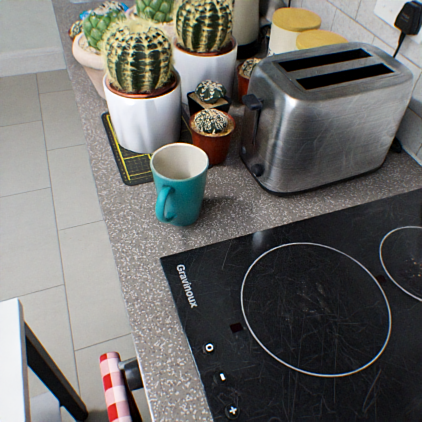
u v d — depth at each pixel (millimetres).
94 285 1594
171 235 625
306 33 799
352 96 576
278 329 521
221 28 768
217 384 468
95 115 829
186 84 830
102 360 668
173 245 612
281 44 858
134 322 523
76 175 2015
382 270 593
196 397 464
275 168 644
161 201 540
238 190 700
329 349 506
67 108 2403
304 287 566
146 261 589
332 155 648
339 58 672
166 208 602
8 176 1985
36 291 1562
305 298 554
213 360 489
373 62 641
